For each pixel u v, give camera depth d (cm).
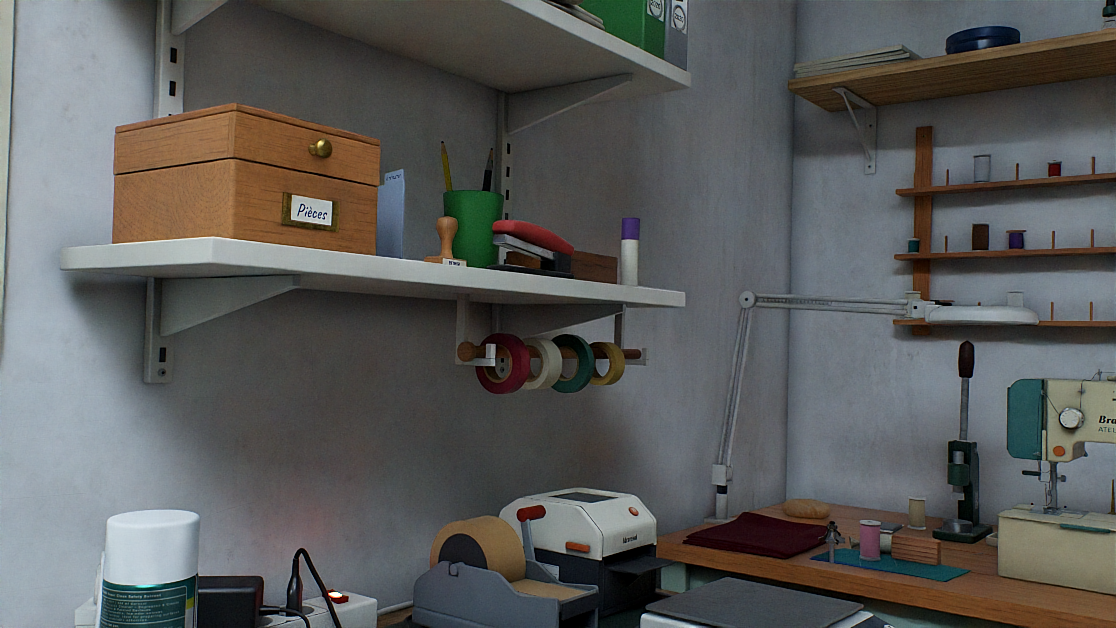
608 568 111.8
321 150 77.8
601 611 110.9
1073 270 177.8
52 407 85.3
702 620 98.7
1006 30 172.5
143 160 80.4
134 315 91.2
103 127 88.8
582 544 111.3
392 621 108.6
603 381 121.7
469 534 104.2
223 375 98.8
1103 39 156.9
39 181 84.4
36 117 84.2
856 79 181.4
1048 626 122.6
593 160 151.0
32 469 84.1
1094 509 174.4
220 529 98.7
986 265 186.8
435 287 94.6
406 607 113.9
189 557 67.5
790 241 210.8
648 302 118.9
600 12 121.5
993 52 166.9
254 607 88.3
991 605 126.6
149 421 92.5
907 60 179.4
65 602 86.4
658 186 166.6
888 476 196.6
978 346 187.1
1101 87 176.3
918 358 193.9
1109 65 169.4
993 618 126.4
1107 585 131.5
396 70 117.6
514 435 136.0
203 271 80.2
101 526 88.9
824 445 204.9
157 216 78.9
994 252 181.0
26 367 83.6
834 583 139.3
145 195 80.0
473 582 101.8
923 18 196.0
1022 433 142.2
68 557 86.6
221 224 73.7
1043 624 122.9
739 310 191.5
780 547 149.0
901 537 148.0
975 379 187.2
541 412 140.9
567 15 105.2
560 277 106.9
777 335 205.8
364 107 113.6
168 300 91.2
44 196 84.7
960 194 190.2
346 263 80.7
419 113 120.8
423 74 121.3
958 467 166.1
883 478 197.2
